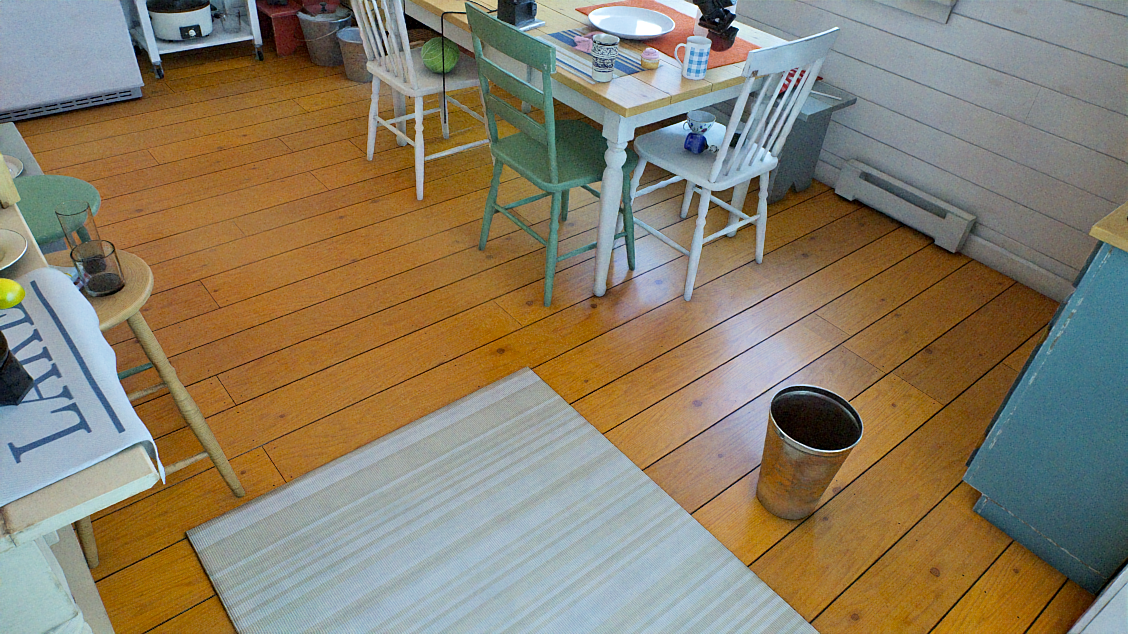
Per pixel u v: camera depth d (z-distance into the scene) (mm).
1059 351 1773
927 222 3146
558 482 2074
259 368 2339
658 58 2397
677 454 2190
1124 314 1640
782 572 1913
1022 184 2887
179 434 2117
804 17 3332
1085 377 1749
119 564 1800
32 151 3251
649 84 2316
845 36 3218
